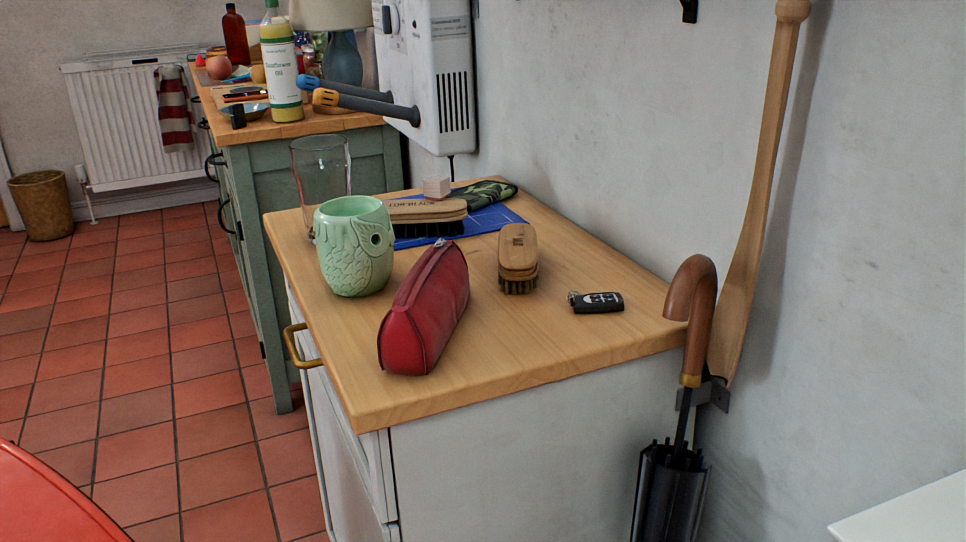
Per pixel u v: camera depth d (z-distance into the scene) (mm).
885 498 678
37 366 2354
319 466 1406
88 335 2530
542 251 1043
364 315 890
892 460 663
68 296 2828
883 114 603
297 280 992
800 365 749
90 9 3327
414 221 1088
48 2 3256
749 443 850
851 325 677
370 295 940
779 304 760
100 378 2271
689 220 874
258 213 1825
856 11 608
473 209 1193
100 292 2848
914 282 607
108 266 3082
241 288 2828
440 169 1711
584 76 1033
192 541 1627
